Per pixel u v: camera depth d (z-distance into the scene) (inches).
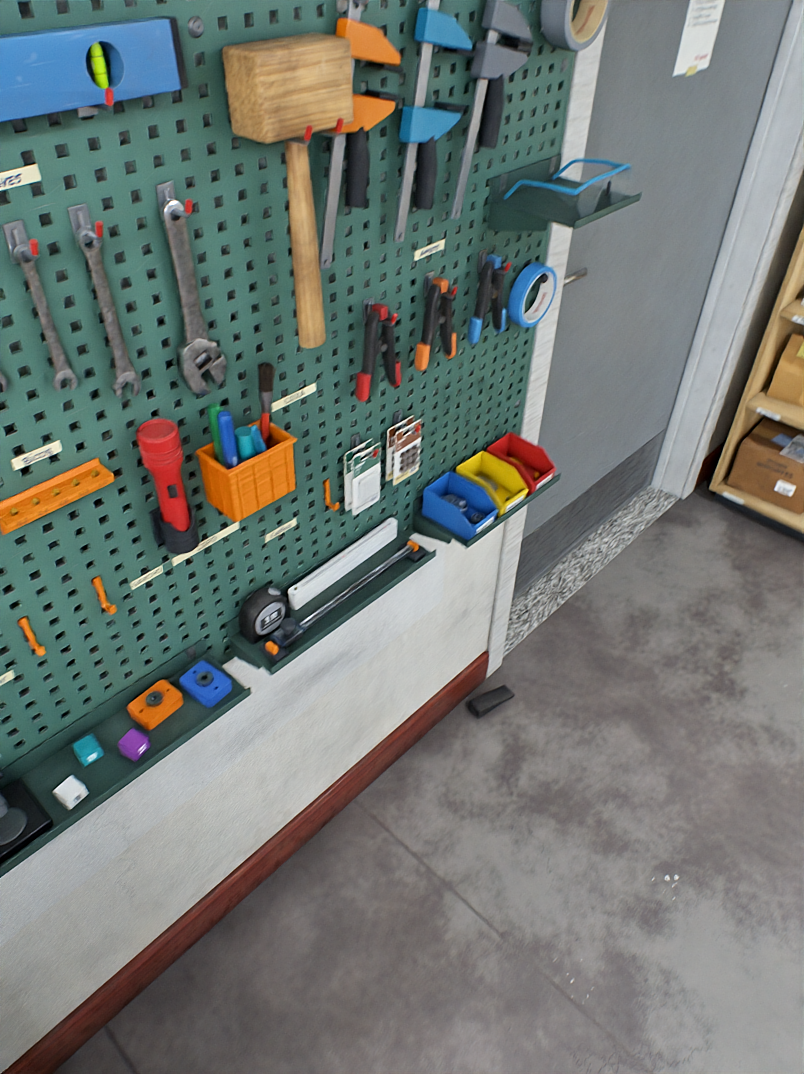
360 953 60.42
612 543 96.89
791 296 85.62
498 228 43.84
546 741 75.16
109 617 37.27
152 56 25.34
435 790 71.05
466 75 37.55
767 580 92.44
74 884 46.70
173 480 34.13
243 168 31.06
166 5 25.99
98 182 27.12
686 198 72.62
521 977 59.28
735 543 97.38
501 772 72.55
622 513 101.36
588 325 70.31
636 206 66.38
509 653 83.41
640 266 72.33
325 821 67.87
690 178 71.28
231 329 34.43
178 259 30.24
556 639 85.00
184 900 57.43
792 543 97.53
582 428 80.20
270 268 34.41
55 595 34.28
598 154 58.36
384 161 36.32
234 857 59.97
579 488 87.48
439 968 59.68
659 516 101.11
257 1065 54.74
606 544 96.73
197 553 39.63
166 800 49.59
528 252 48.62
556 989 58.68
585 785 71.65
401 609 60.73
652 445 98.57
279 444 36.69
